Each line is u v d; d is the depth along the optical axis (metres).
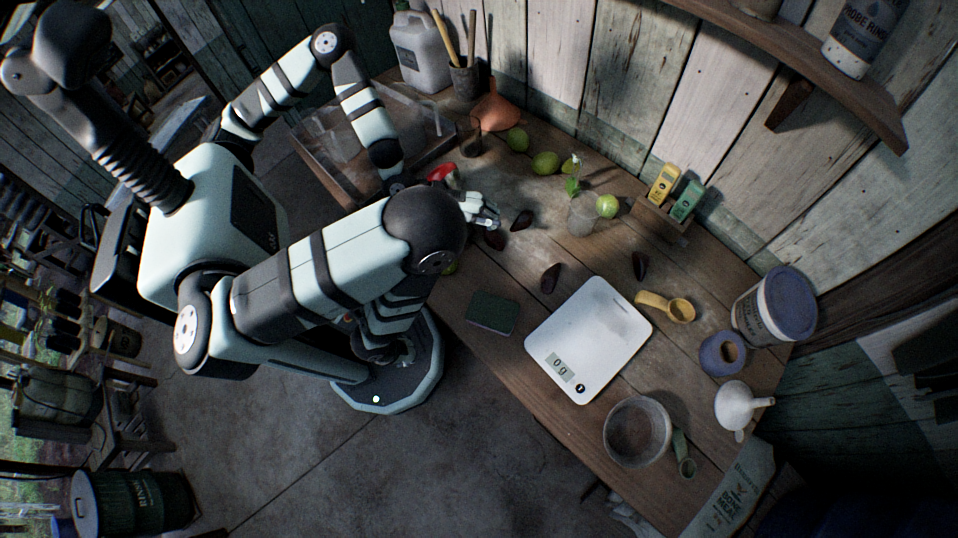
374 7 0.912
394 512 1.110
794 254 0.473
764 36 0.206
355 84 0.465
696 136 0.529
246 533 1.060
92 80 1.568
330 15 0.833
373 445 1.255
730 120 0.442
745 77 0.363
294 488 1.176
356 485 1.175
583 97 0.719
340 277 0.271
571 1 0.516
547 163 0.714
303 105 1.013
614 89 0.615
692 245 0.634
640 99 0.580
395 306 0.367
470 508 1.096
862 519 0.262
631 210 0.674
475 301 0.609
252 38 0.733
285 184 2.063
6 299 0.675
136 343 1.579
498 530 1.040
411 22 0.808
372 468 1.207
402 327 0.441
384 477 1.186
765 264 0.557
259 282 0.281
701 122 0.498
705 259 0.615
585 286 0.609
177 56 3.771
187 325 0.273
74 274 2.133
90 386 0.932
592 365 0.540
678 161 0.610
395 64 1.159
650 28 0.441
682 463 0.429
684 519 0.395
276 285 0.276
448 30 0.870
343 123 0.970
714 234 0.648
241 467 1.227
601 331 0.565
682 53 0.429
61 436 0.706
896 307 0.279
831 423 0.533
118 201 0.952
